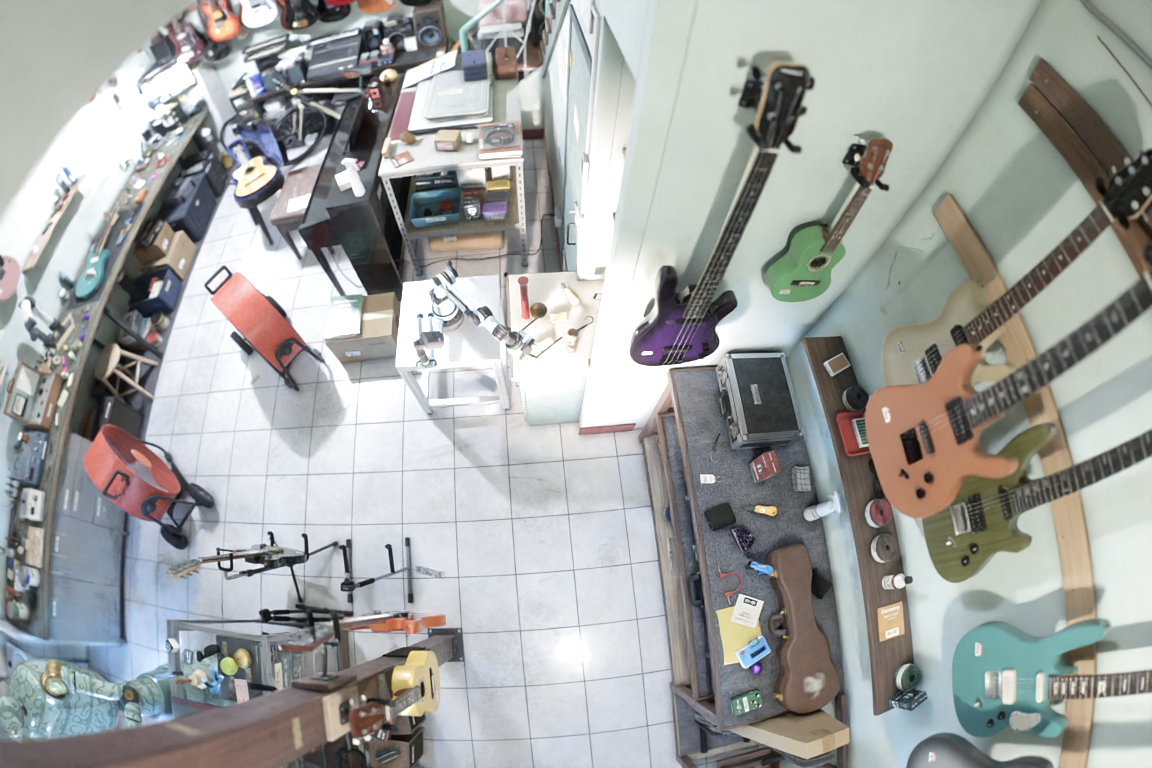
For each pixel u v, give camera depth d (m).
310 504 2.447
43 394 1.728
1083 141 0.414
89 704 0.856
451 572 2.330
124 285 2.607
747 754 1.876
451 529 2.425
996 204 0.734
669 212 1.106
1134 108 0.248
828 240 1.059
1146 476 0.365
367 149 2.355
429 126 2.351
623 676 2.117
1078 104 0.386
